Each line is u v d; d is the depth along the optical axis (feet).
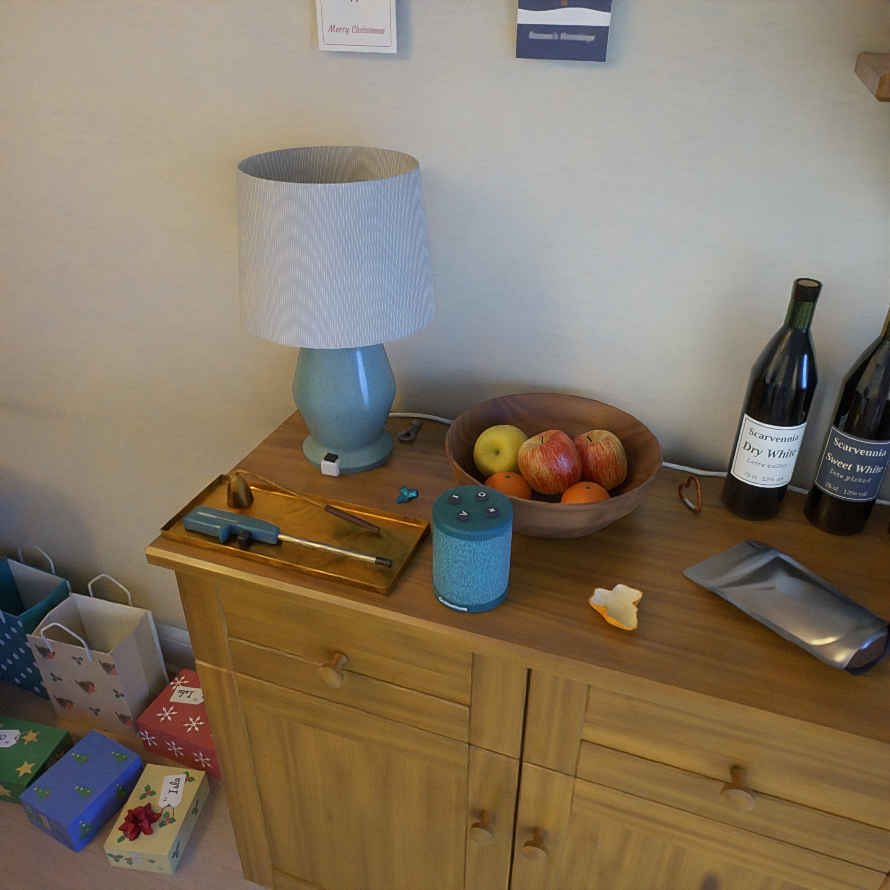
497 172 3.264
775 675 2.490
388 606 2.747
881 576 2.906
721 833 2.775
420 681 2.958
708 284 3.193
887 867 2.579
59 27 3.633
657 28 2.810
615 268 3.292
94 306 4.425
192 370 4.408
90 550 5.610
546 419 3.573
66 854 4.652
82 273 4.333
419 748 3.141
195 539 3.003
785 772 2.549
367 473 3.474
